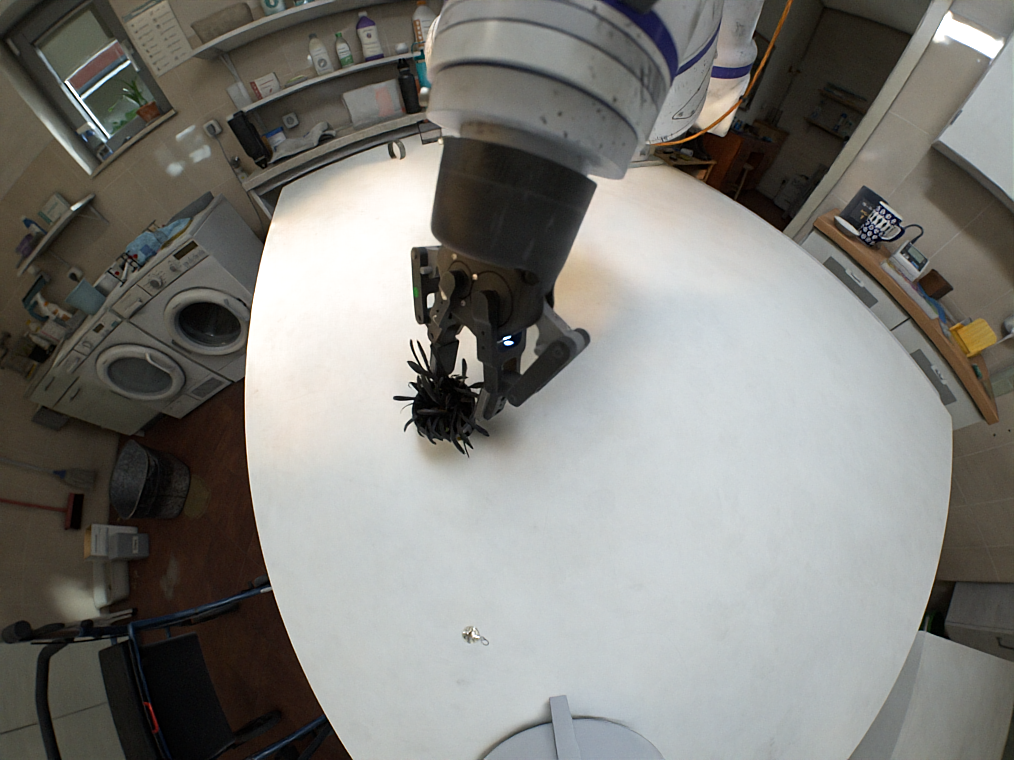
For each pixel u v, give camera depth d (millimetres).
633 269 336
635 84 51
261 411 245
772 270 348
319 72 643
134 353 627
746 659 114
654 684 118
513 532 190
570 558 178
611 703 114
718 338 276
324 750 357
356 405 248
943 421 175
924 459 158
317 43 537
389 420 239
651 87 53
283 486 204
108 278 474
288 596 153
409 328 294
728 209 457
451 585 169
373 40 629
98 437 786
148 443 970
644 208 430
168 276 592
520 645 144
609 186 477
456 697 121
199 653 298
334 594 159
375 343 285
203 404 1122
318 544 180
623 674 126
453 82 56
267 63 523
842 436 200
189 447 979
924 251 300
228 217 824
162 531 717
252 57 466
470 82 54
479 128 74
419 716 110
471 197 84
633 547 178
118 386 629
